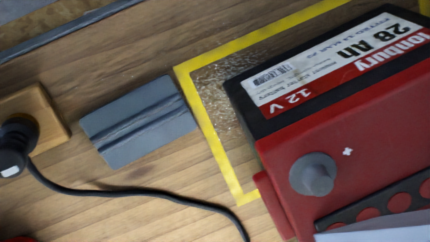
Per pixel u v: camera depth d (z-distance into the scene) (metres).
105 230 0.520
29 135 0.413
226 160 0.508
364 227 0.085
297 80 0.405
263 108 0.388
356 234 0.081
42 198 0.489
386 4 0.463
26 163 0.387
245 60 0.467
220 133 0.496
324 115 0.337
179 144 0.493
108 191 0.492
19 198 0.484
